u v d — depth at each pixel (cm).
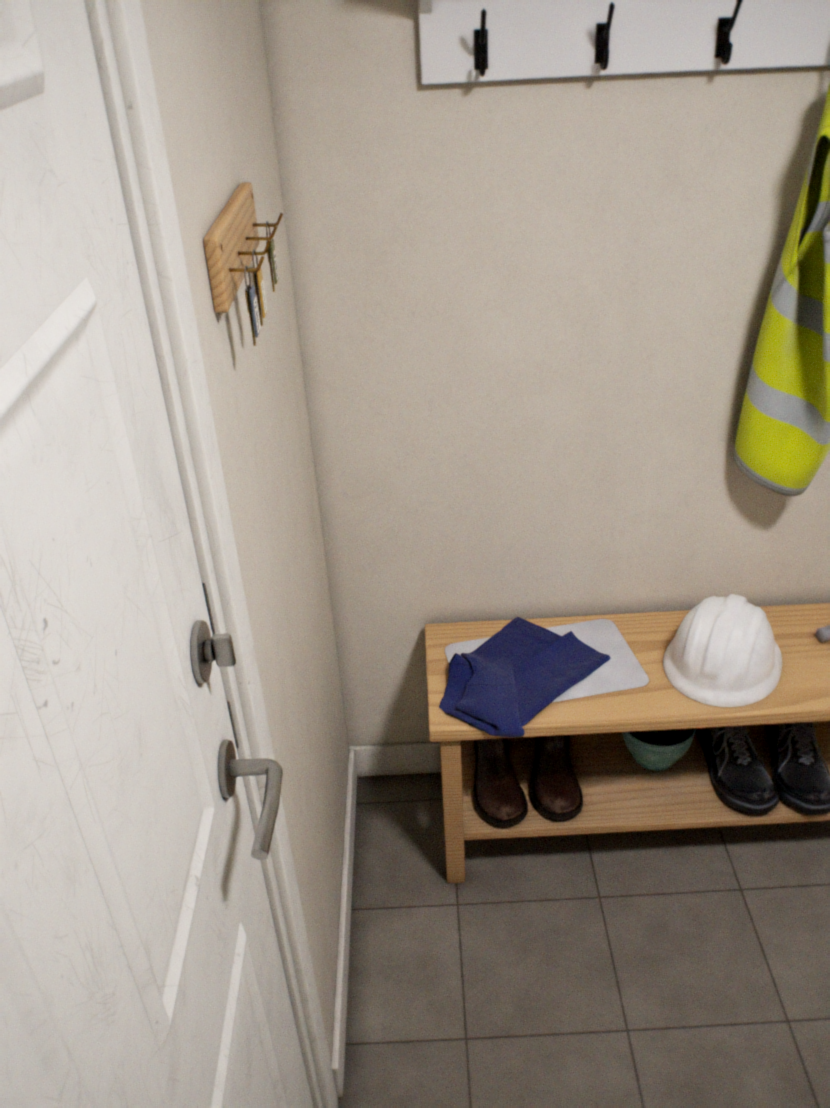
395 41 149.6
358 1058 175.0
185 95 93.3
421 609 209.5
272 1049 118.6
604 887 204.1
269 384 137.4
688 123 156.9
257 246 122.9
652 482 193.5
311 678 167.4
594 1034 176.6
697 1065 170.5
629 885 204.1
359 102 154.3
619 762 214.1
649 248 168.0
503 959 190.8
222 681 105.6
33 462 55.5
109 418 71.1
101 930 63.9
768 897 199.6
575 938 194.0
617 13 146.4
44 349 58.1
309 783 157.6
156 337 84.3
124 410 75.1
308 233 165.5
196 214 95.7
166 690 80.8
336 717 205.8
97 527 65.8
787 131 157.8
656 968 187.3
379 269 169.2
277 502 139.3
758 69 152.6
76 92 67.3
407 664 217.7
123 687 69.6
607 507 196.5
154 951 74.5
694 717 180.4
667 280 171.2
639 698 185.4
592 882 205.3
